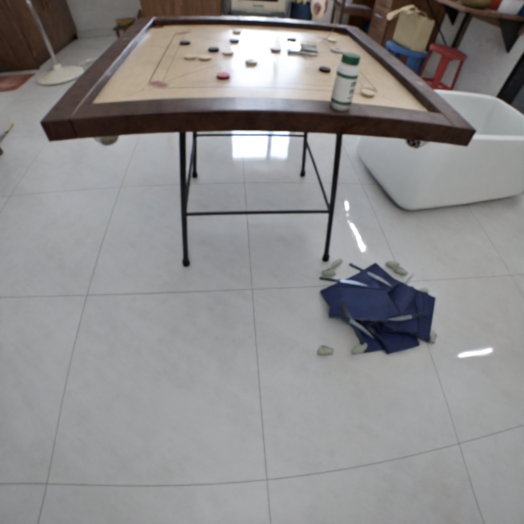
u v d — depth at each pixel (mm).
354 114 497
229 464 715
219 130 502
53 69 2186
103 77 564
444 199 1252
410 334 943
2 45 2086
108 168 1400
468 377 882
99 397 785
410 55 1657
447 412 814
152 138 1577
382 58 760
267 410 805
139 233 1157
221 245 1146
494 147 1086
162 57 692
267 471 710
